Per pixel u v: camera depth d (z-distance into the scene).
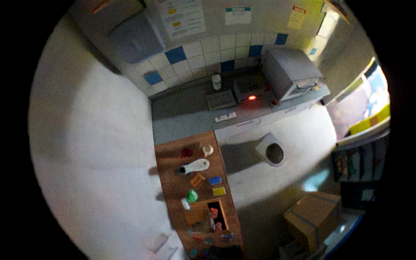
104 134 0.489
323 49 0.784
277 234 1.117
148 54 0.608
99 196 0.155
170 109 1.173
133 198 0.285
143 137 0.932
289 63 0.775
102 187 0.182
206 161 0.857
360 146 0.564
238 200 1.537
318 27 0.475
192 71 1.028
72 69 0.224
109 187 0.208
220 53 0.888
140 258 0.111
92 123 0.404
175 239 0.656
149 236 0.233
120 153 0.591
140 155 0.809
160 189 0.896
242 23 0.613
